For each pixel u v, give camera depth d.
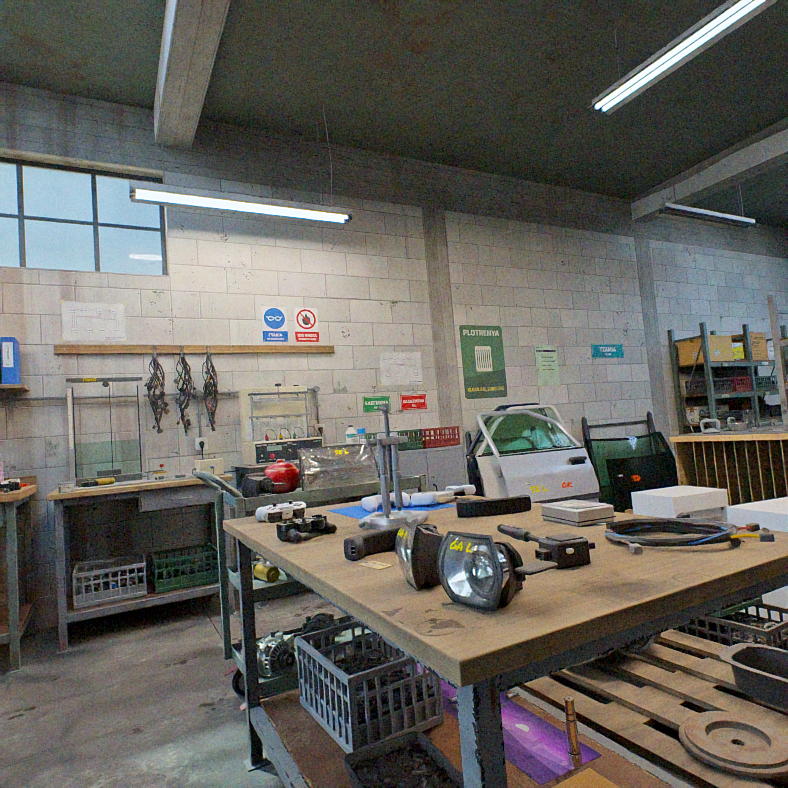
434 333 4.990
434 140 4.788
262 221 4.336
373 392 4.649
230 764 1.819
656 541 1.023
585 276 5.977
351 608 0.884
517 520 1.446
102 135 3.851
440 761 1.381
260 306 4.262
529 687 1.889
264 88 3.908
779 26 3.775
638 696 1.769
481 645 0.650
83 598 3.140
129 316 3.824
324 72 3.802
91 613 3.073
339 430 4.470
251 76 3.774
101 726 2.142
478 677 0.621
